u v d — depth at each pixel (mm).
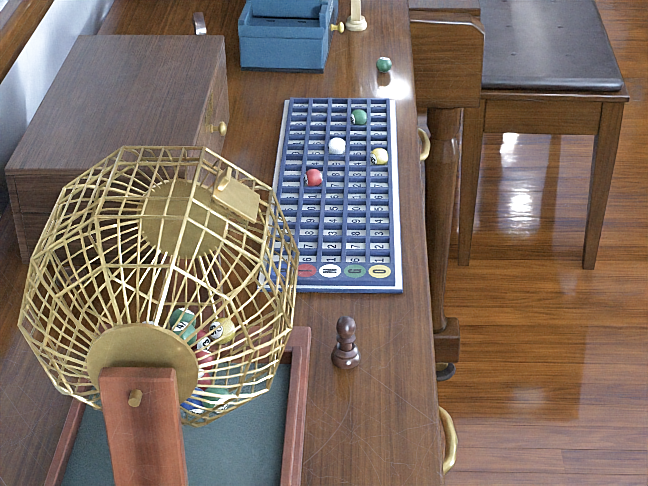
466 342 2394
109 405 734
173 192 888
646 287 2556
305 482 884
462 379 2293
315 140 1352
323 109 1411
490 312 2483
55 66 1534
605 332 2418
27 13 1326
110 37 1348
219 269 947
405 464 899
